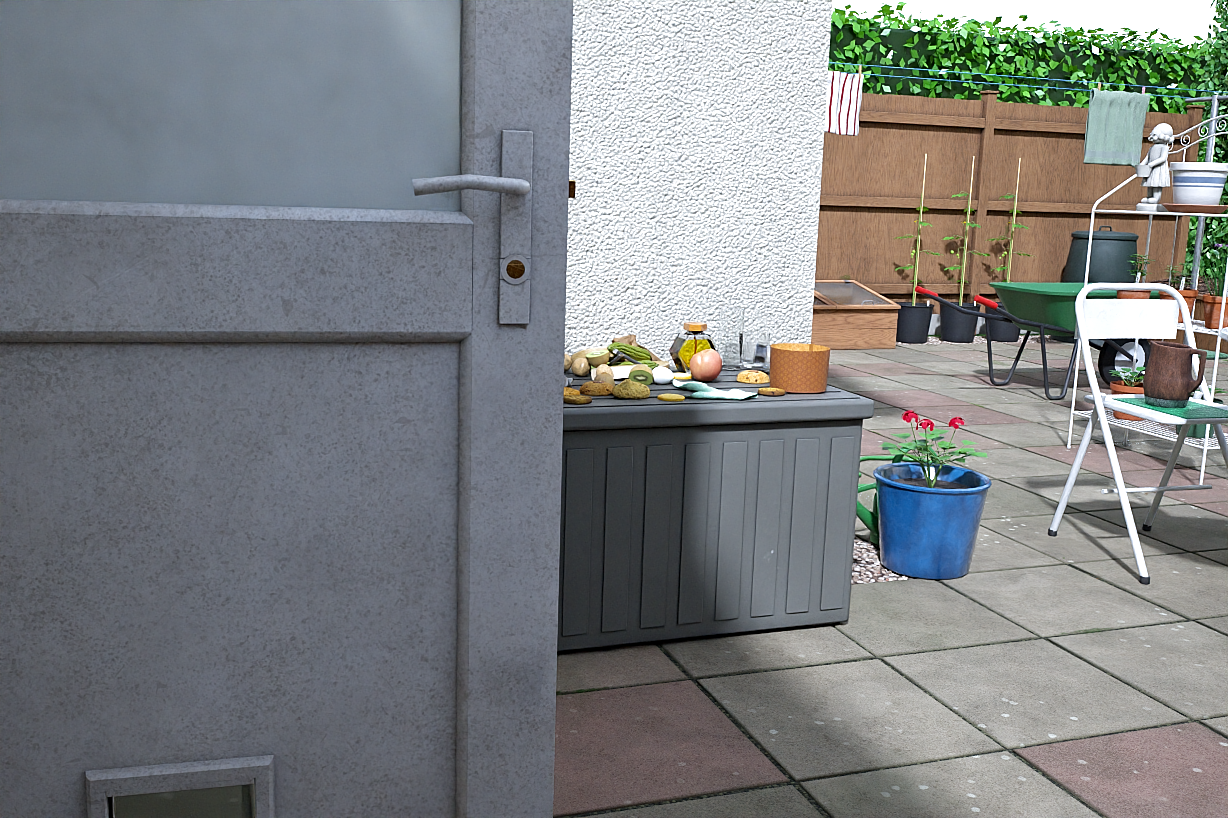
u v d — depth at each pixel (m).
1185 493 4.260
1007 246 8.995
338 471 1.301
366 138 1.254
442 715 1.384
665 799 2.004
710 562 2.670
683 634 2.680
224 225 1.212
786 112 3.131
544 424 1.336
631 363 2.906
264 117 1.225
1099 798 2.051
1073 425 5.491
